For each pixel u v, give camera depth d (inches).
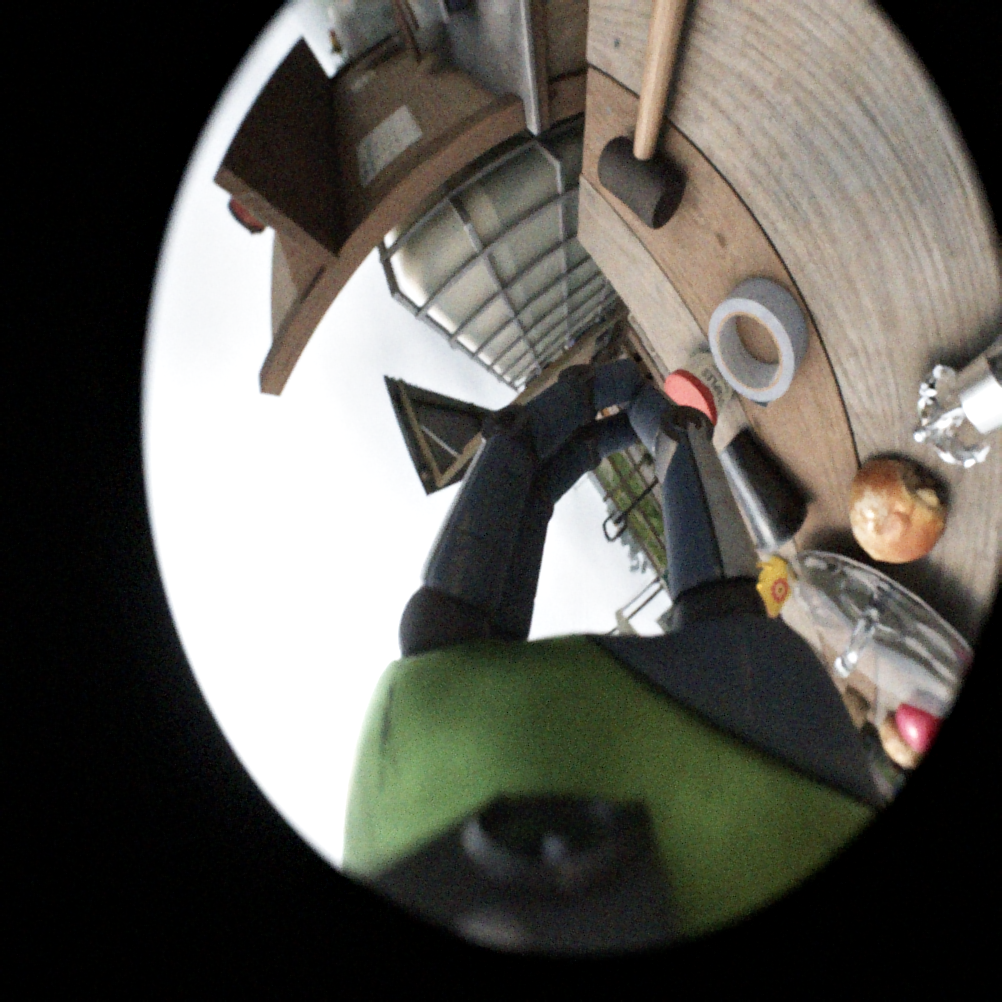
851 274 3.48
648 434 3.12
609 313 93.71
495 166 12.70
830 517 7.51
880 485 3.71
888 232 2.04
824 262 4.14
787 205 4.31
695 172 6.46
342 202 8.55
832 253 3.76
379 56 10.63
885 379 3.46
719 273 8.52
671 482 2.25
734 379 9.15
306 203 4.99
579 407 3.12
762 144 3.83
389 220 8.76
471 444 52.78
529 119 9.50
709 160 5.79
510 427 2.51
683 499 1.97
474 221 13.74
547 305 31.26
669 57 3.45
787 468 9.82
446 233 13.14
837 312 4.41
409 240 12.57
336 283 8.24
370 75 10.03
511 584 2.05
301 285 6.50
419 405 63.37
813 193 3.40
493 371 32.77
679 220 8.71
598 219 14.13
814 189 3.32
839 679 8.57
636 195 7.48
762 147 3.89
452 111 9.45
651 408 3.17
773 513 9.21
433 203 11.86
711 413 10.71
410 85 9.79
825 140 2.34
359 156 8.85
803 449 8.20
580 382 3.12
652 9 2.50
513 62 6.71
